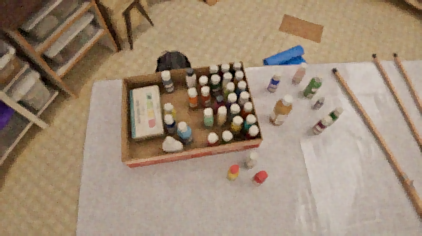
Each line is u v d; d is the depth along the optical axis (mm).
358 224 687
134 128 773
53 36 1320
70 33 1462
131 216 699
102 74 1822
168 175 753
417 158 775
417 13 2212
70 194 1430
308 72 928
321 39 1989
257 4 2169
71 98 1730
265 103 867
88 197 720
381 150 789
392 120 840
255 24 2054
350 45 1968
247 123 740
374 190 731
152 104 812
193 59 1884
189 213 705
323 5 2185
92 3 1444
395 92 874
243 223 693
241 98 768
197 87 890
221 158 777
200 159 776
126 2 1627
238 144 723
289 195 728
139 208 709
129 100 860
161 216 700
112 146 793
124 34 1773
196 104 822
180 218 698
